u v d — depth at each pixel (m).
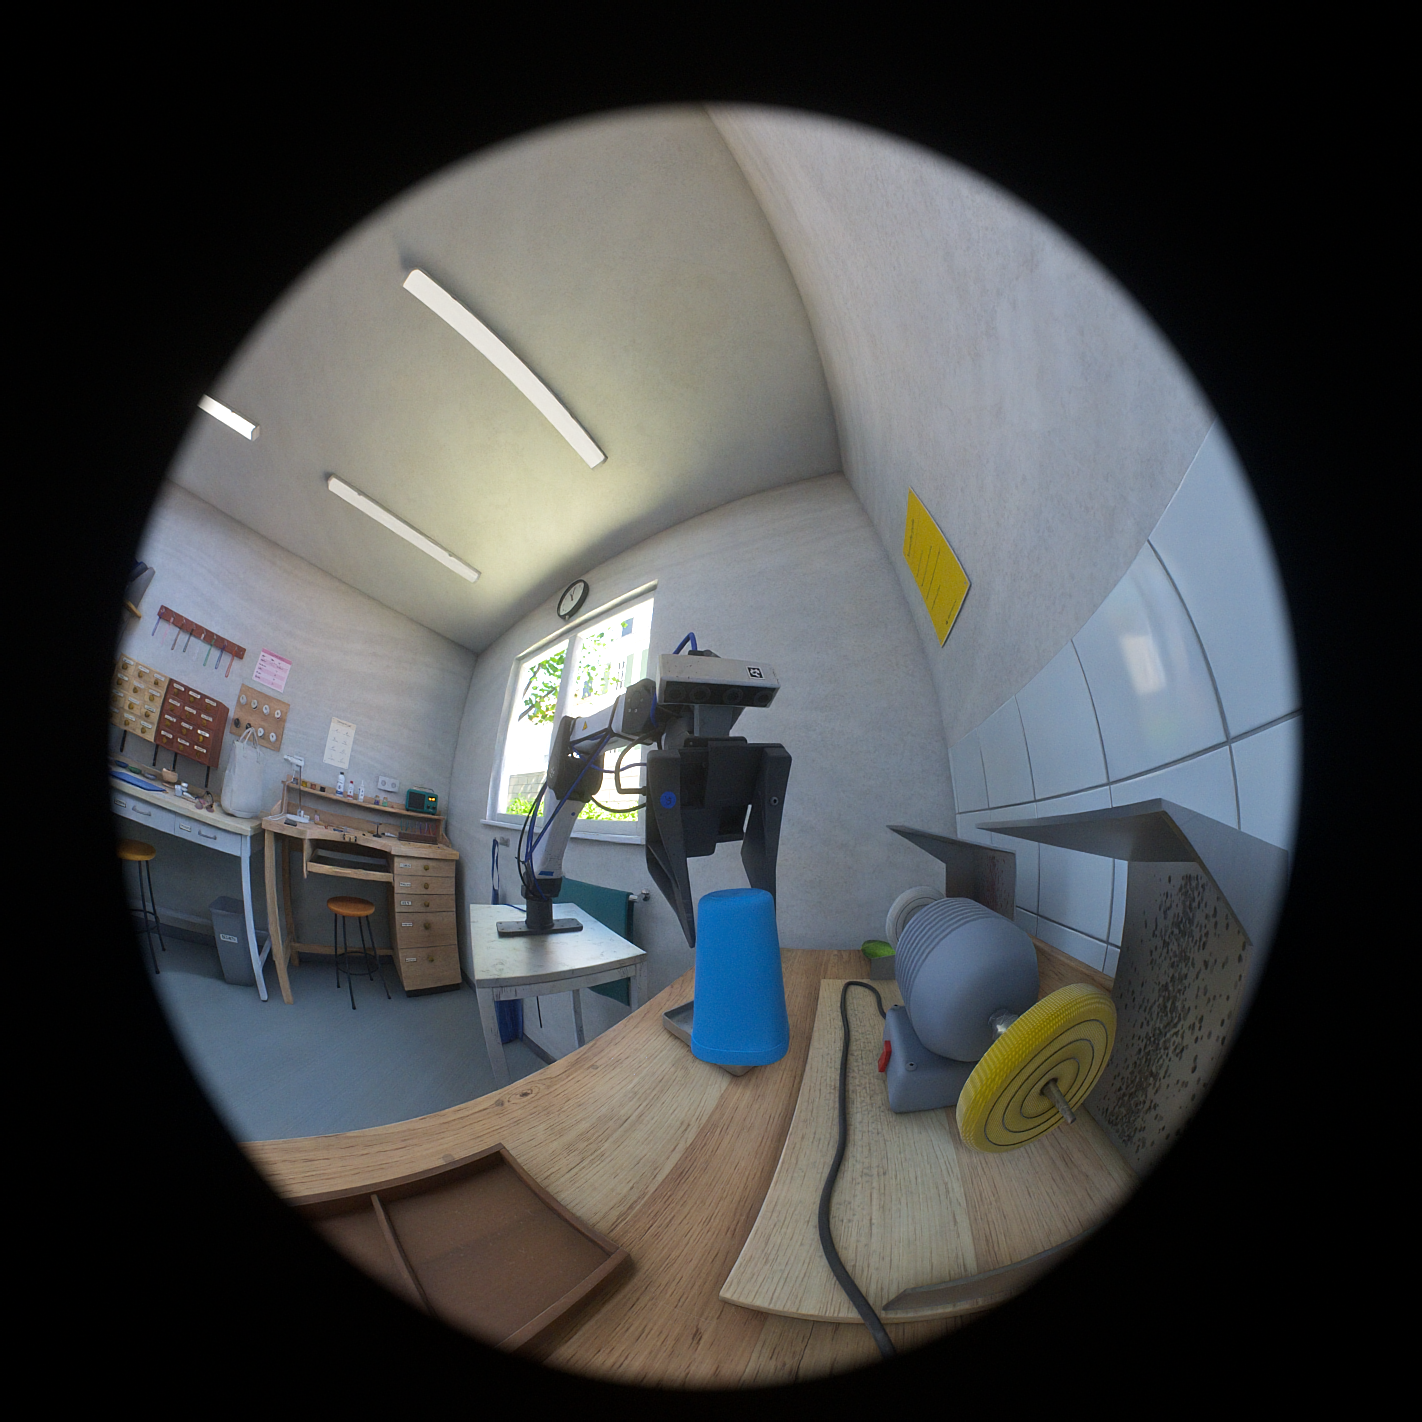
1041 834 0.076
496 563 1.261
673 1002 0.371
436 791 1.662
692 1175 0.083
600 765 0.508
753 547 0.959
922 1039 0.119
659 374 0.546
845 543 0.797
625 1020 0.310
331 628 0.820
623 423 0.717
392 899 0.956
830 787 0.670
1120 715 0.081
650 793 0.194
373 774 1.188
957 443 0.197
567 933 0.529
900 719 0.626
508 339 0.265
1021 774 0.267
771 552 0.917
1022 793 0.264
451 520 0.903
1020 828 0.081
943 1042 0.098
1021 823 0.077
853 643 0.721
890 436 0.378
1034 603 0.188
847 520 0.812
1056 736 0.186
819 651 0.761
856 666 0.705
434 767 1.667
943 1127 0.061
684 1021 0.315
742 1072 0.209
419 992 0.861
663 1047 0.260
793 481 0.963
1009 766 0.300
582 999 0.823
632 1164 0.089
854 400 0.434
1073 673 0.144
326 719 0.848
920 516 0.418
